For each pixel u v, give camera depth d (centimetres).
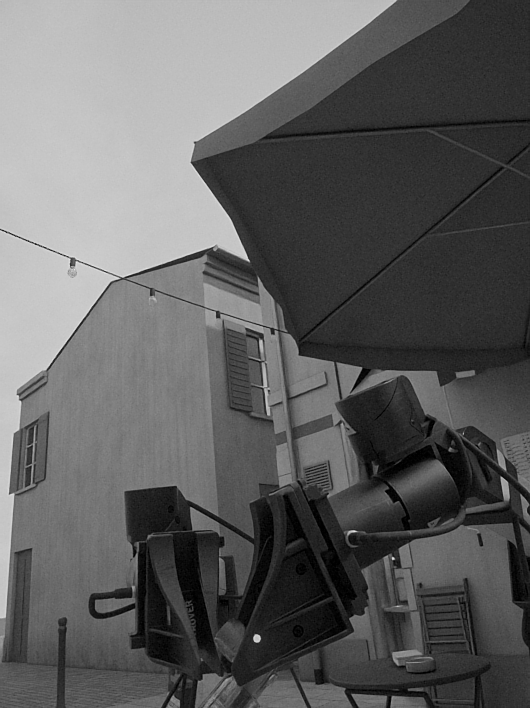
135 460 936.6
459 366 266.2
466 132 170.9
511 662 357.7
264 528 40.9
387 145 161.4
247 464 830.9
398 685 171.4
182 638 41.0
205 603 43.2
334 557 36.4
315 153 152.5
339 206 173.5
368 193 174.5
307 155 151.9
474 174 191.1
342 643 568.8
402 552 433.9
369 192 174.3
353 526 37.5
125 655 836.3
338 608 33.9
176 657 42.1
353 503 38.7
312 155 152.6
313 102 109.7
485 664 183.4
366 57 101.4
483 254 225.5
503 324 264.6
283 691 549.7
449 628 383.5
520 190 204.4
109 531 946.9
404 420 40.4
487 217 211.4
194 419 842.1
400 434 40.1
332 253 193.3
